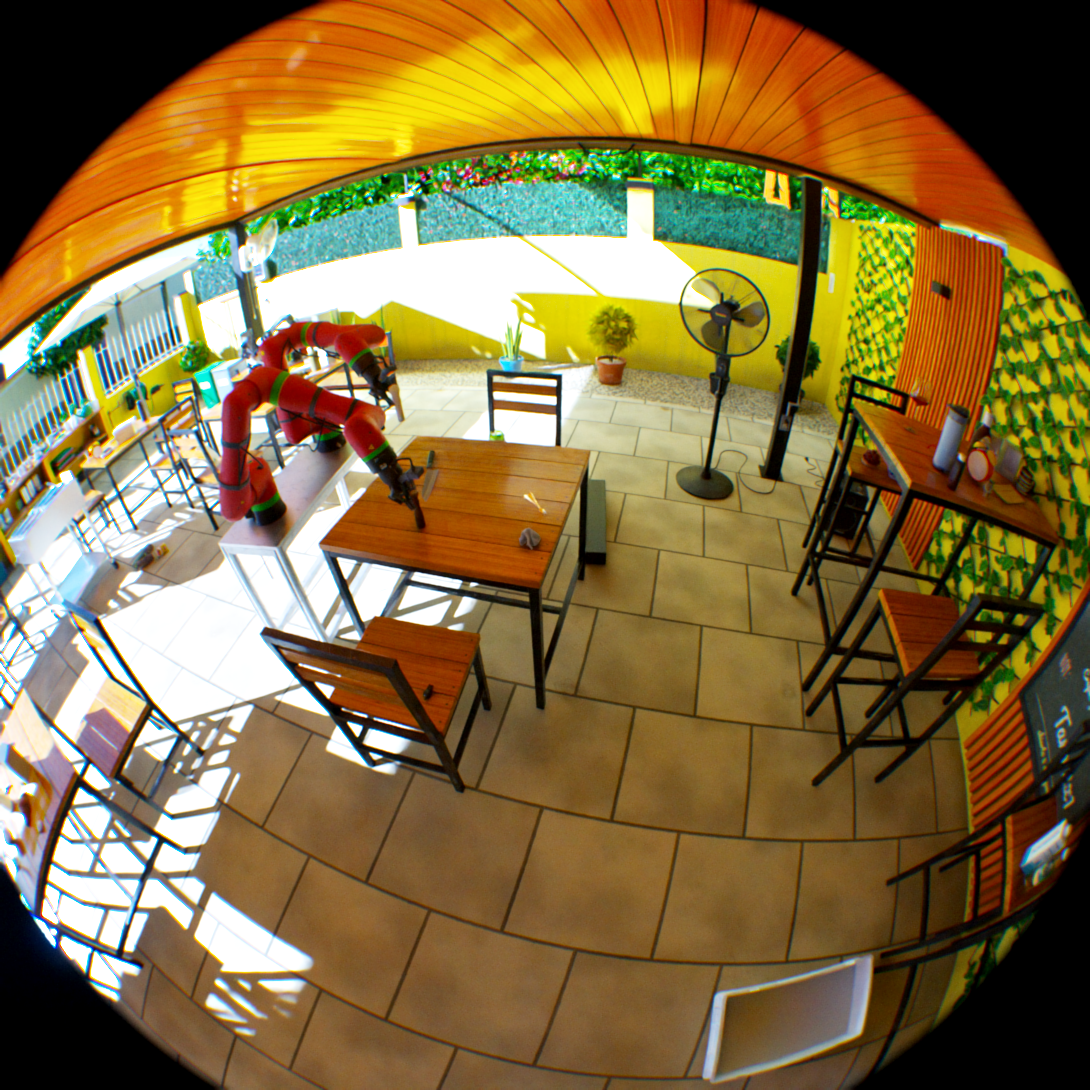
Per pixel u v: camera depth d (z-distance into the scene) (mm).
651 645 2065
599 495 2779
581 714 1829
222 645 2111
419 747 1733
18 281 418
